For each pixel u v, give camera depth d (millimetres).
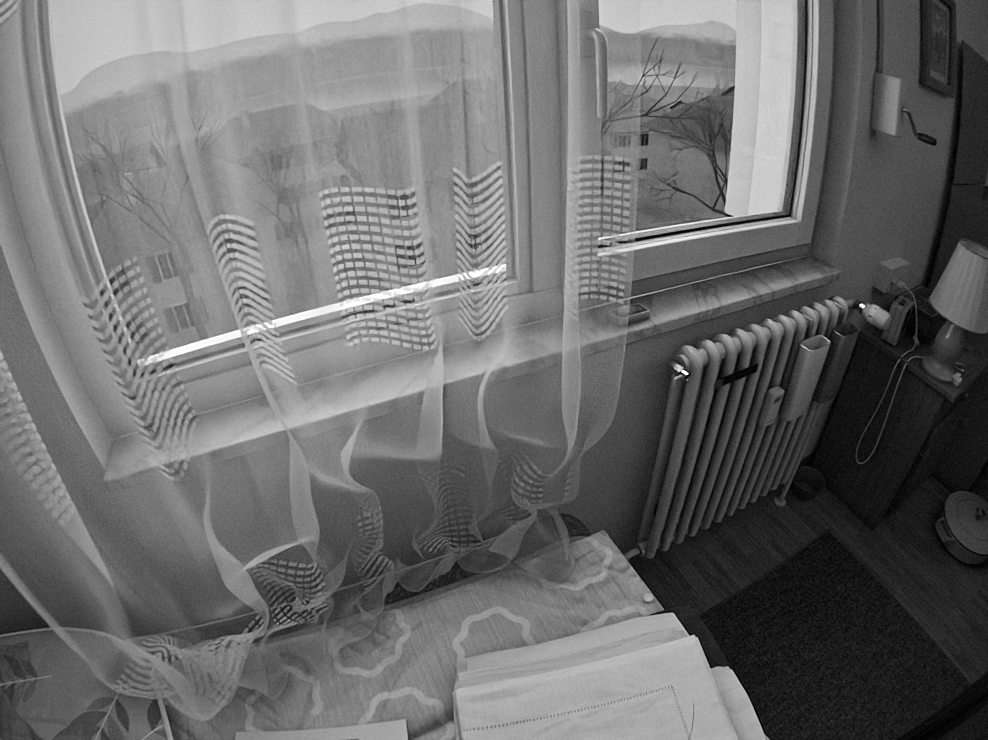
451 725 576
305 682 624
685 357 875
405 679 628
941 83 871
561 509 1078
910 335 1192
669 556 1355
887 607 1066
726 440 1032
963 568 1080
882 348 1162
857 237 1042
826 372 1039
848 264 1078
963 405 1125
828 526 1349
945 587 1053
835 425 1397
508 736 494
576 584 747
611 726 493
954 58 843
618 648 603
